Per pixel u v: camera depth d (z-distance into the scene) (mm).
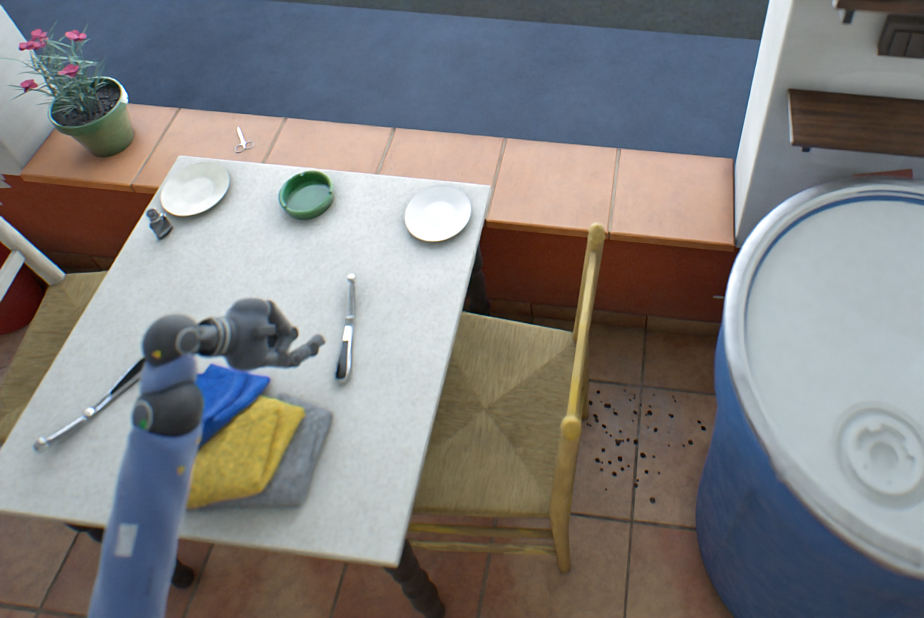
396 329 1464
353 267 1553
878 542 1001
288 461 1269
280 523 1240
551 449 1594
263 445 1252
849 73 1450
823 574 1261
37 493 1268
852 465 1077
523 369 1712
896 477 1074
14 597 1789
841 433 1121
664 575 1824
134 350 1434
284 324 1298
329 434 1333
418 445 1322
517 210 1930
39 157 2037
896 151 1391
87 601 1785
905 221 1358
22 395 1667
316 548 1216
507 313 2267
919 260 1305
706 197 1959
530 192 1967
